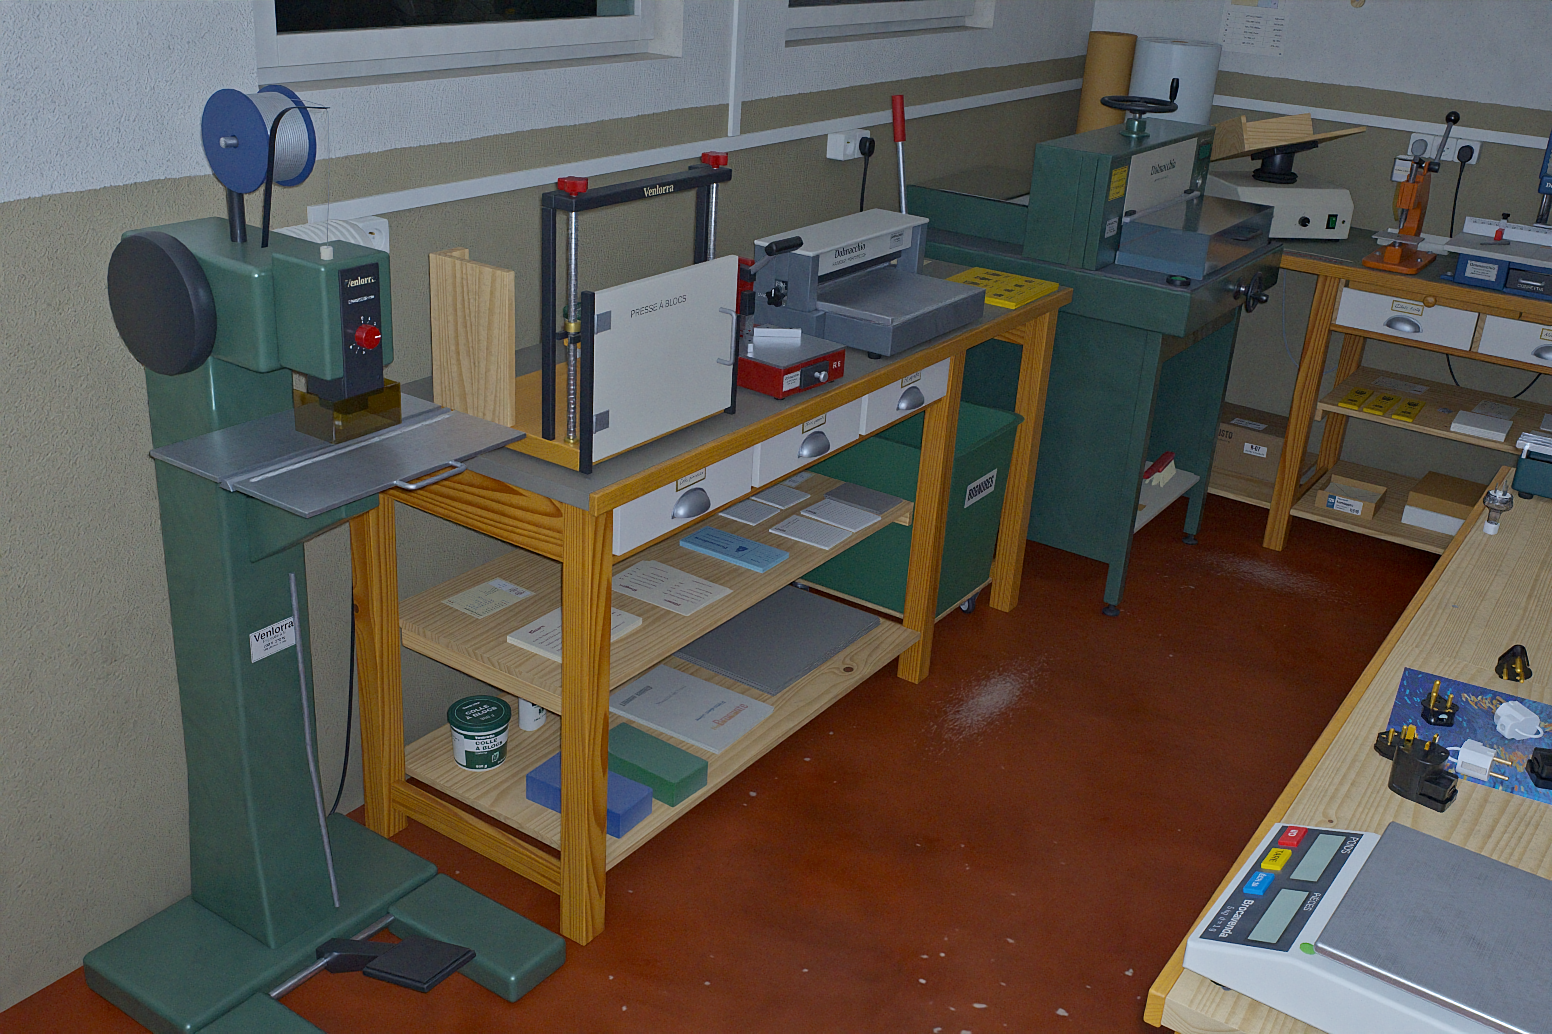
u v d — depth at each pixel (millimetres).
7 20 2001
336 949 2480
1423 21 4410
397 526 2874
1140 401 3778
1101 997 2611
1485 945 1235
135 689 2466
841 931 2732
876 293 3211
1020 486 3850
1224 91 4789
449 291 2389
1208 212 4482
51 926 2452
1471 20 4339
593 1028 2464
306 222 2502
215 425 2145
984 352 4002
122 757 2480
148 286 2043
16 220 2085
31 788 2351
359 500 2113
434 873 2723
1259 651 3868
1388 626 4052
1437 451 4744
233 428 2119
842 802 3115
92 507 2307
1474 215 4485
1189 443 4408
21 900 2391
